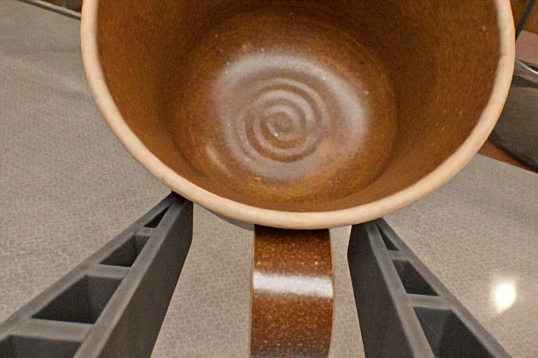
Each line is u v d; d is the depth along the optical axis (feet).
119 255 0.263
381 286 0.257
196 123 0.507
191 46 0.489
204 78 0.519
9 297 1.053
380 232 0.316
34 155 1.422
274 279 0.288
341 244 1.286
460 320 0.223
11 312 1.026
